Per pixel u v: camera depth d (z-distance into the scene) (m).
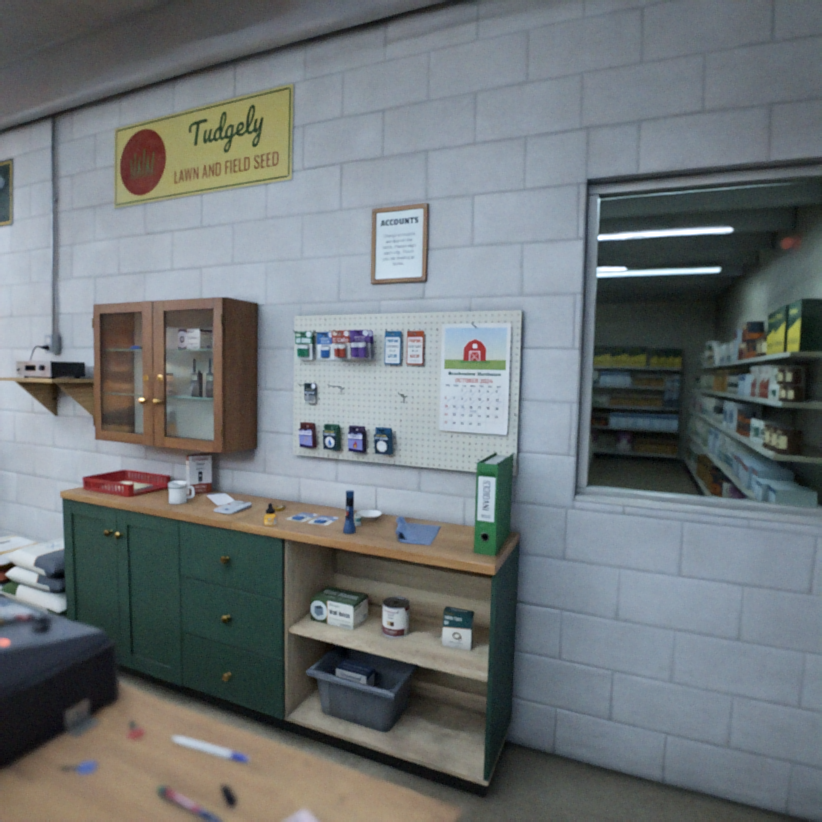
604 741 1.988
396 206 2.193
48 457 3.209
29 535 3.334
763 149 1.686
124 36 2.594
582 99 1.899
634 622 1.927
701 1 1.727
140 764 0.770
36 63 2.872
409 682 2.168
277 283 2.463
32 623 0.878
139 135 2.759
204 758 0.789
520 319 2.005
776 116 1.665
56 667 0.824
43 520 3.264
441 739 2.001
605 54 1.857
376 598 2.335
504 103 2.008
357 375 2.293
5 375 3.343
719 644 1.816
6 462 3.389
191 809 0.683
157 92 2.702
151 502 2.394
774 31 1.652
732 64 1.705
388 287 2.241
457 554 1.805
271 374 2.505
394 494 2.283
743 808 1.793
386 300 2.253
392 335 2.198
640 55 1.814
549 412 2.007
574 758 2.036
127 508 2.370
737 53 1.697
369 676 2.156
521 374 2.042
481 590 2.141
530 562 2.066
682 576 1.856
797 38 1.631
